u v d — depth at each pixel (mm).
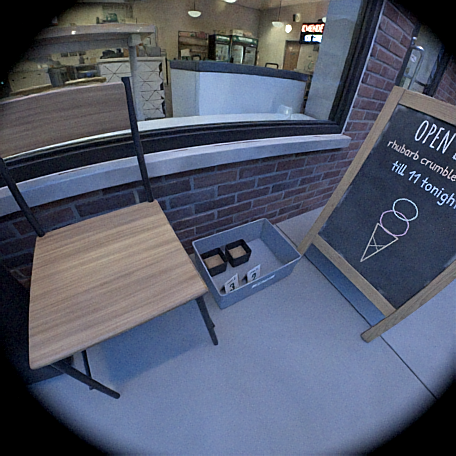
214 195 850
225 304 793
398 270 642
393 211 650
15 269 555
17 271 564
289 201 1186
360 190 747
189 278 425
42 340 277
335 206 840
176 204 775
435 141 512
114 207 642
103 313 340
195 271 441
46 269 387
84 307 341
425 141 537
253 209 1056
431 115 505
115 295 372
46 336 284
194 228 920
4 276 385
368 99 952
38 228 442
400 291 634
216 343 692
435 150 516
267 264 1023
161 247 481
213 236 939
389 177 651
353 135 1093
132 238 493
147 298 378
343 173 1321
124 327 329
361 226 755
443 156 499
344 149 1136
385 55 790
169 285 406
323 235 905
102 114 412
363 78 832
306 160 1020
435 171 525
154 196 700
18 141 331
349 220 796
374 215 709
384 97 1010
